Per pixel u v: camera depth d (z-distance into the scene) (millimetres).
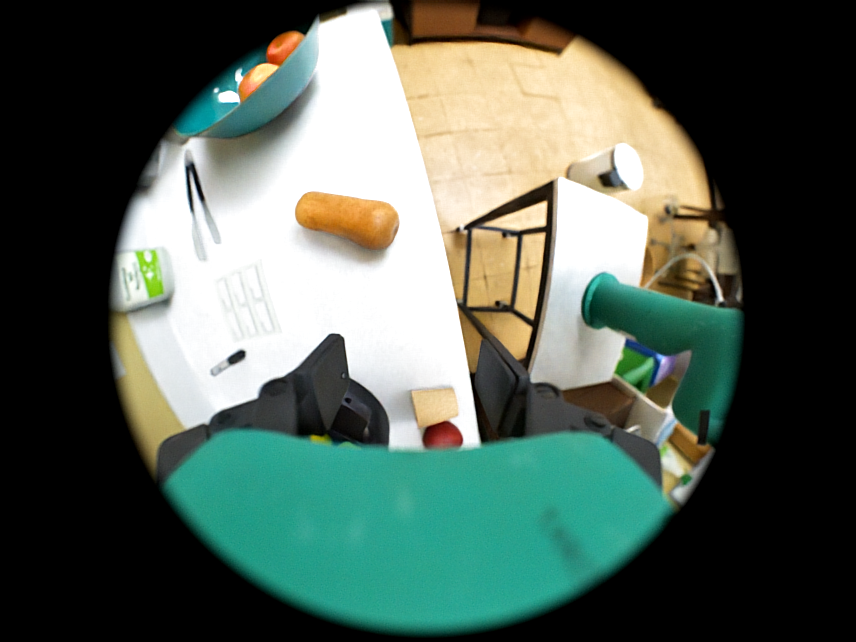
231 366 289
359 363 296
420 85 789
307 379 62
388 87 176
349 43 137
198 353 276
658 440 516
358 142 203
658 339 183
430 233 246
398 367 301
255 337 273
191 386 267
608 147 903
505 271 1181
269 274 247
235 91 122
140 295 148
